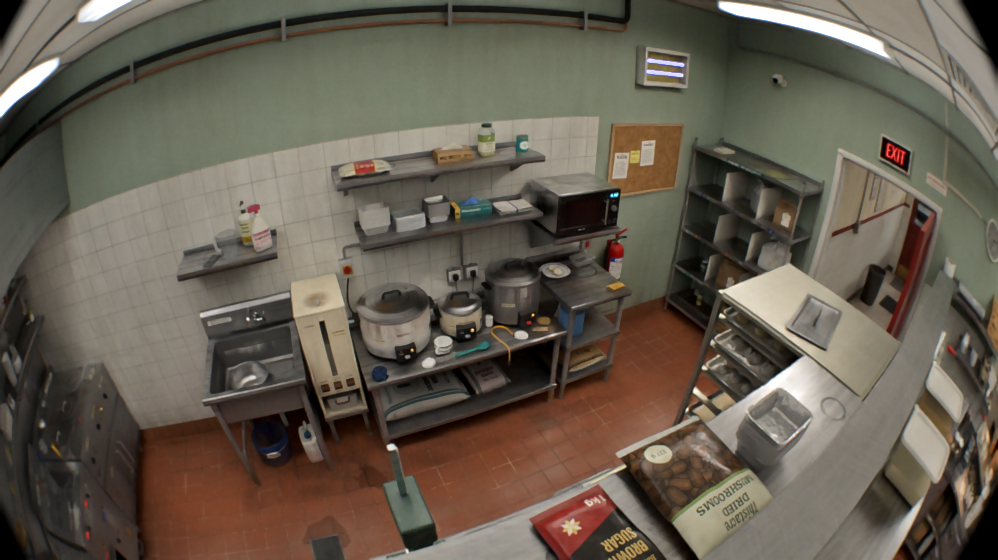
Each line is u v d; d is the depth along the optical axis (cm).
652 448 78.1
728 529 60.7
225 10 177.4
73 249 185.0
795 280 152.3
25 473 83.0
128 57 157.8
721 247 360.8
